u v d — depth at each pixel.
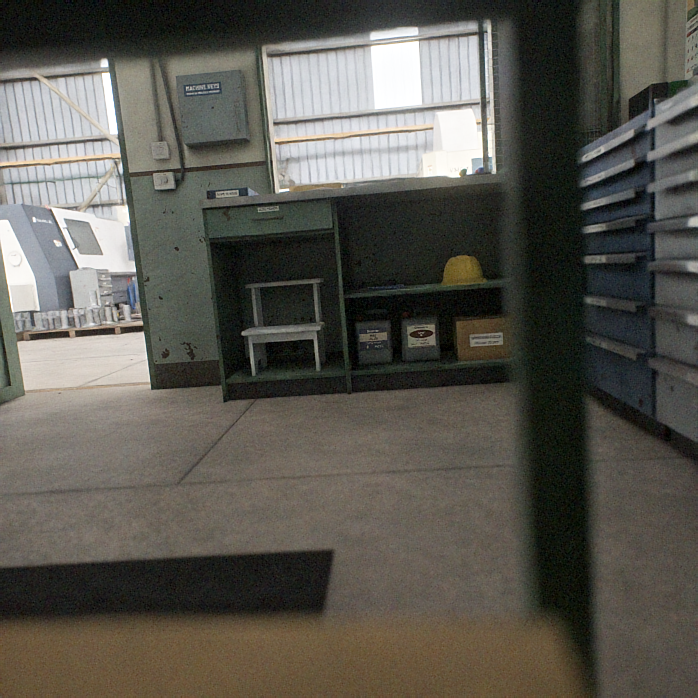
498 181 2.642
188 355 3.362
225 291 3.007
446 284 2.907
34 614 1.133
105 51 0.444
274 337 2.926
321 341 3.103
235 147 3.183
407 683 0.277
